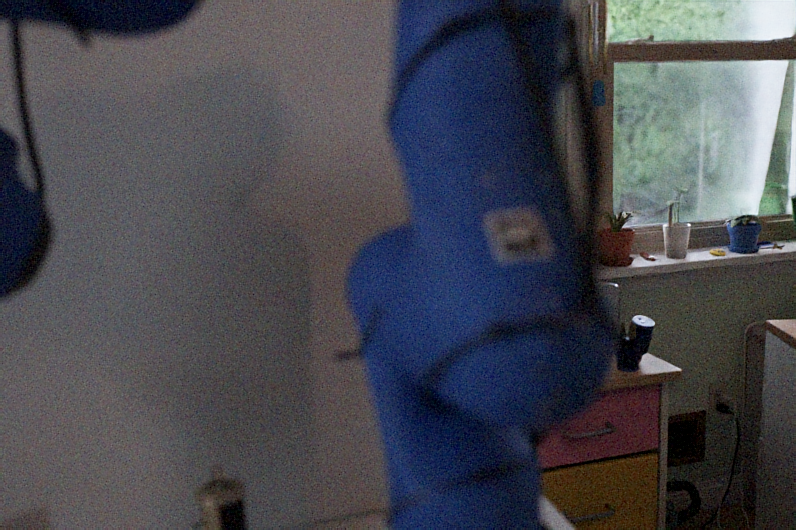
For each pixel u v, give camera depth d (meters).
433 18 0.408
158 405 0.763
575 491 1.438
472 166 0.402
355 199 0.783
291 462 0.814
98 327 0.733
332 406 0.816
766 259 1.963
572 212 0.345
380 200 0.790
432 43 0.404
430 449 0.474
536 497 0.472
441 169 0.408
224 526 0.709
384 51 0.764
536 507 0.474
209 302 0.759
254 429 0.796
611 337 0.380
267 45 0.731
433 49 0.409
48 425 0.736
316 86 0.751
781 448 1.454
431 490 0.455
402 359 0.450
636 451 1.462
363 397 0.824
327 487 0.831
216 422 0.783
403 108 0.430
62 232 0.709
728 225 2.000
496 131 0.404
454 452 0.470
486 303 0.366
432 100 0.412
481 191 0.398
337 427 0.822
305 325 0.791
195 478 0.787
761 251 1.994
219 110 0.729
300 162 0.760
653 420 1.459
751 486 2.174
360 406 0.825
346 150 0.771
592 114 0.412
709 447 2.184
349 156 0.773
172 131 0.720
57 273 0.714
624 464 1.459
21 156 0.688
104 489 0.762
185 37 0.709
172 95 0.715
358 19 0.751
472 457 0.467
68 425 0.741
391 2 0.757
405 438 0.481
